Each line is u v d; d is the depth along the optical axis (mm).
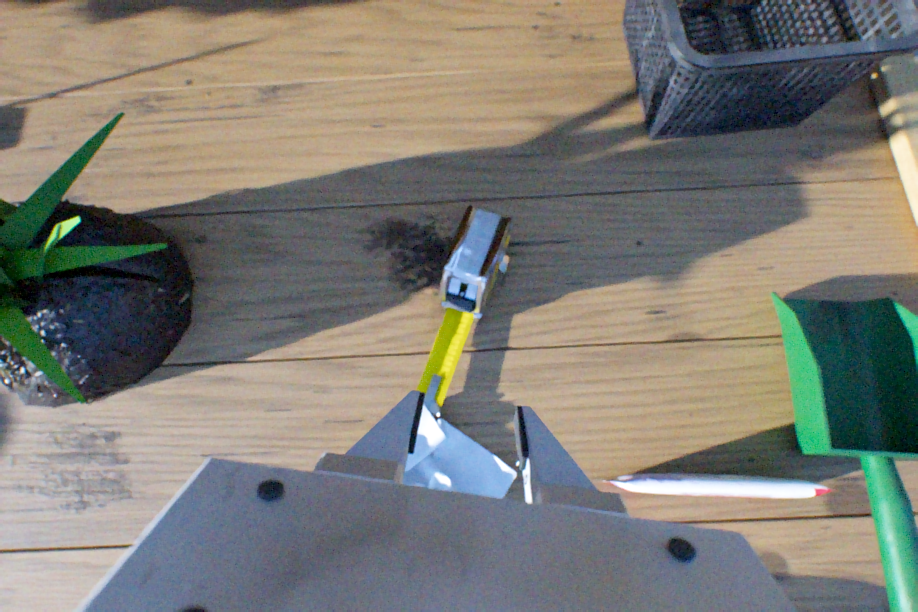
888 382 409
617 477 409
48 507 415
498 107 510
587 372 433
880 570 384
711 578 111
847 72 409
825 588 382
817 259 455
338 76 526
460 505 123
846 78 418
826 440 355
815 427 370
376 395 433
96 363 390
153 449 426
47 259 341
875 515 356
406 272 463
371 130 507
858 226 463
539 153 494
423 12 546
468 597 99
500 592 101
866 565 386
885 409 407
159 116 519
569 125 502
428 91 518
